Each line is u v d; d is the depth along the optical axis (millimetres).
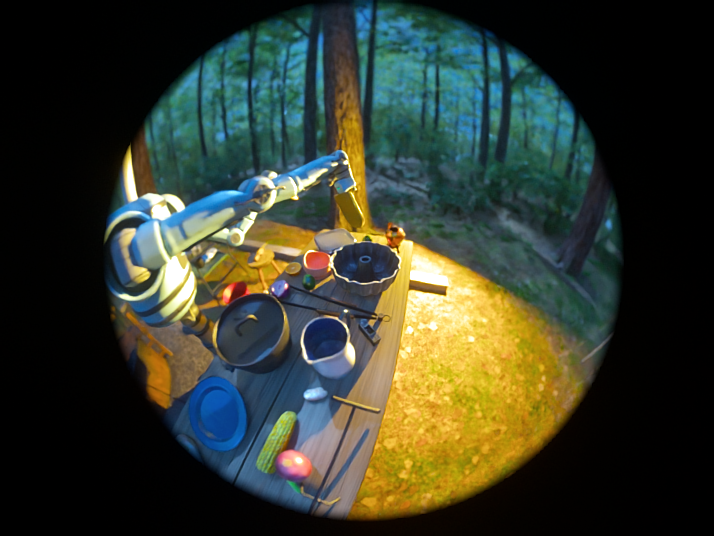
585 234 1256
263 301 429
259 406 275
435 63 6088
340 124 1649
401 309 563
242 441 179
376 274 681
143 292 171
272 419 255
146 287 186
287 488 106
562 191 2570
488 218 3441
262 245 2172
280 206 3727
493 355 1012
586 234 1239
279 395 314
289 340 387
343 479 151
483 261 2064
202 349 947
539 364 793
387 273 690
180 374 669
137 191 1093
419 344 1196
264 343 325
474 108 18027
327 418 282
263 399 294
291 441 218
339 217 2364
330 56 1043
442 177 6352
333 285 654
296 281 666
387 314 547
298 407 297
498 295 1543
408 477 396
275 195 425
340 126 1666
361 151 1943
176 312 317
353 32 821
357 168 2020
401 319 530
